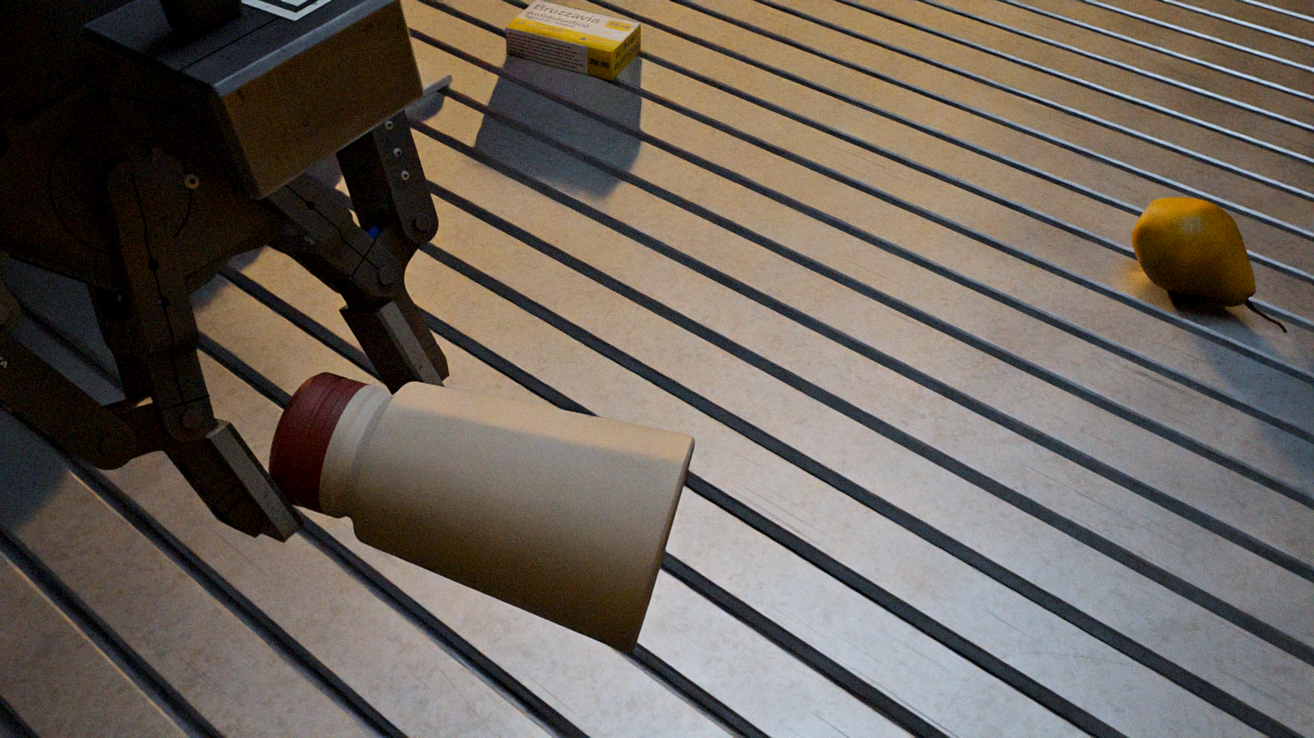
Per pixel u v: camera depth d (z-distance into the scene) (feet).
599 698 1.641
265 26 0.617
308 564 1.804
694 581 1.827
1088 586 1.807
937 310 2.308
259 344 2.186
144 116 0.646
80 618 1.766
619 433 0.939
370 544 0.956
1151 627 1.753
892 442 2.032
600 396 2.101
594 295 2.319
